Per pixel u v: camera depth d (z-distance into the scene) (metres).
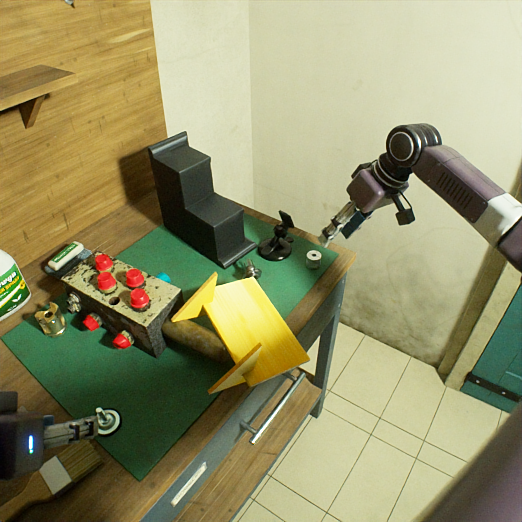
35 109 0.742
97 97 0.926
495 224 0.527
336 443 1.341
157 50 1.049
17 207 0.840
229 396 0.658
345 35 1.152
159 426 0.604
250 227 1.030
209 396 0.652
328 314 0.945
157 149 0.900
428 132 0.626
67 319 0.774
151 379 0.675
